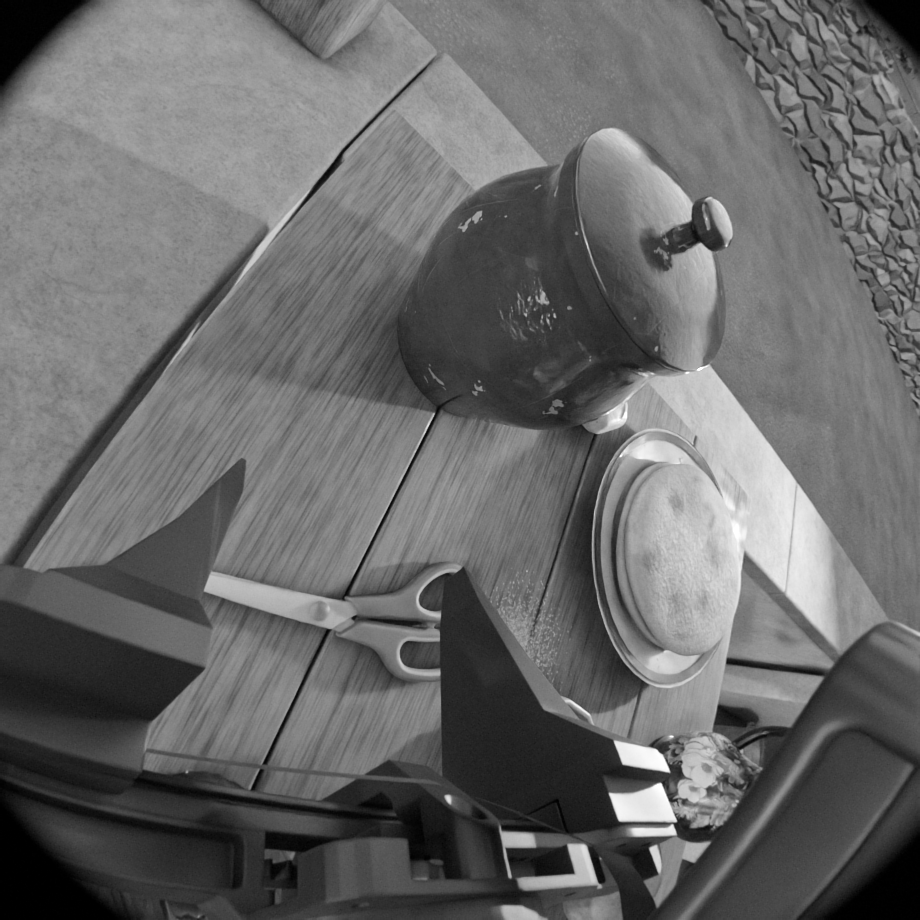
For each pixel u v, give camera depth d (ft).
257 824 0.245
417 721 1.047
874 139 12.548
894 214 14.020
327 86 1.772
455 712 0.498
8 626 0.168
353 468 1.050
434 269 0.911
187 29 1.462
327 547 0.991
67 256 1.200
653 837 0.376
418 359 1.064
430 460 1.170
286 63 1.678
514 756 0.437
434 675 1.048
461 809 0.274
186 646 0.202
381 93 1.924
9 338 1.099
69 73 1.224
